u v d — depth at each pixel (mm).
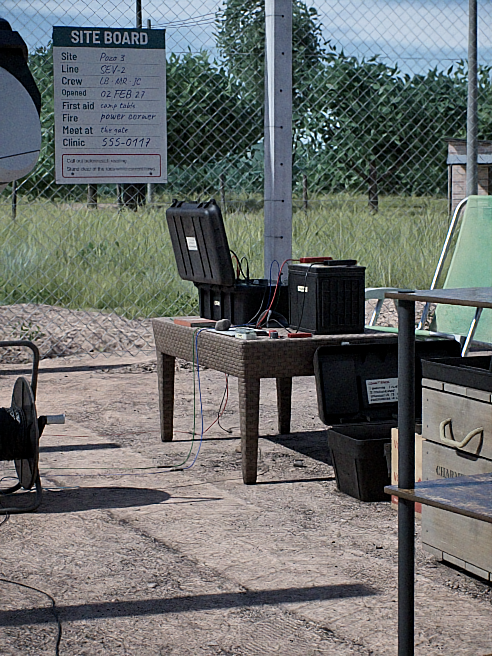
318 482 4830
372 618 3309
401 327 2696
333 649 3088
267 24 8165
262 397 6781
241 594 3511
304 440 5628
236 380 7381
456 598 3464
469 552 3572
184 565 3783
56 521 4293
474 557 3551
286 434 5767
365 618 3309
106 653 3076
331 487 4748
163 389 5577
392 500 4428
